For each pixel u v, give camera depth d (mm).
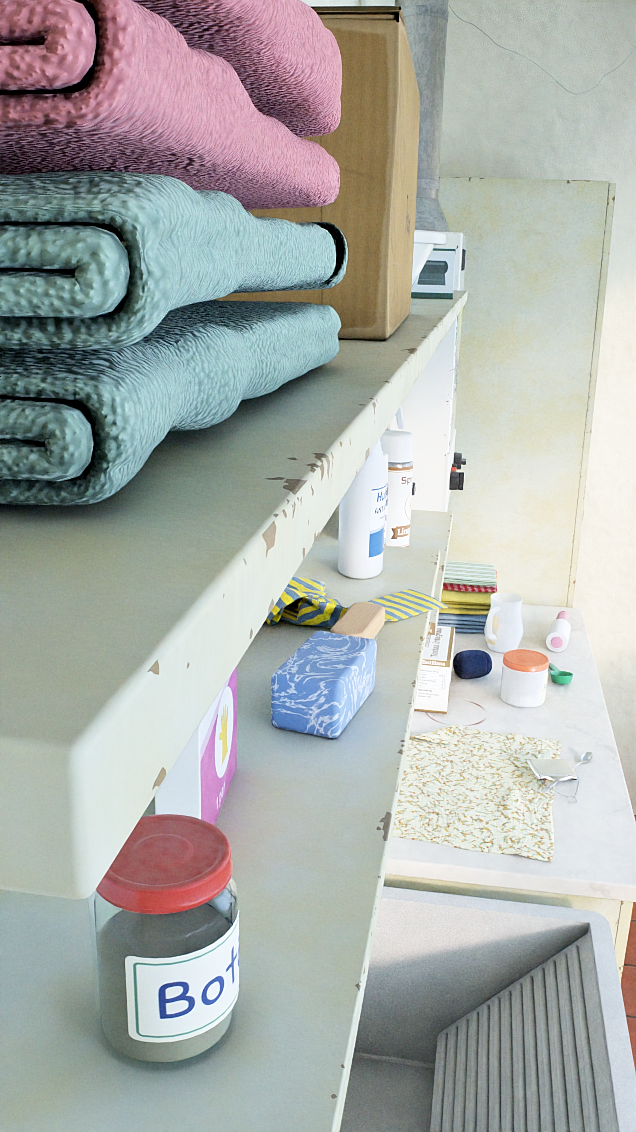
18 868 110
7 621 140
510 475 2656
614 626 3188
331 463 270
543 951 1485
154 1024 453
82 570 164
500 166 2847
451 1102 1383
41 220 171
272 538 197
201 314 345
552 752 1904
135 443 191
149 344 240
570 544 2683
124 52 170
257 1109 444
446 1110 1384
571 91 2758
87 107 170
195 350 258
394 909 1507
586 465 2617
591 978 1367
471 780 1795
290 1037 488
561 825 1656
